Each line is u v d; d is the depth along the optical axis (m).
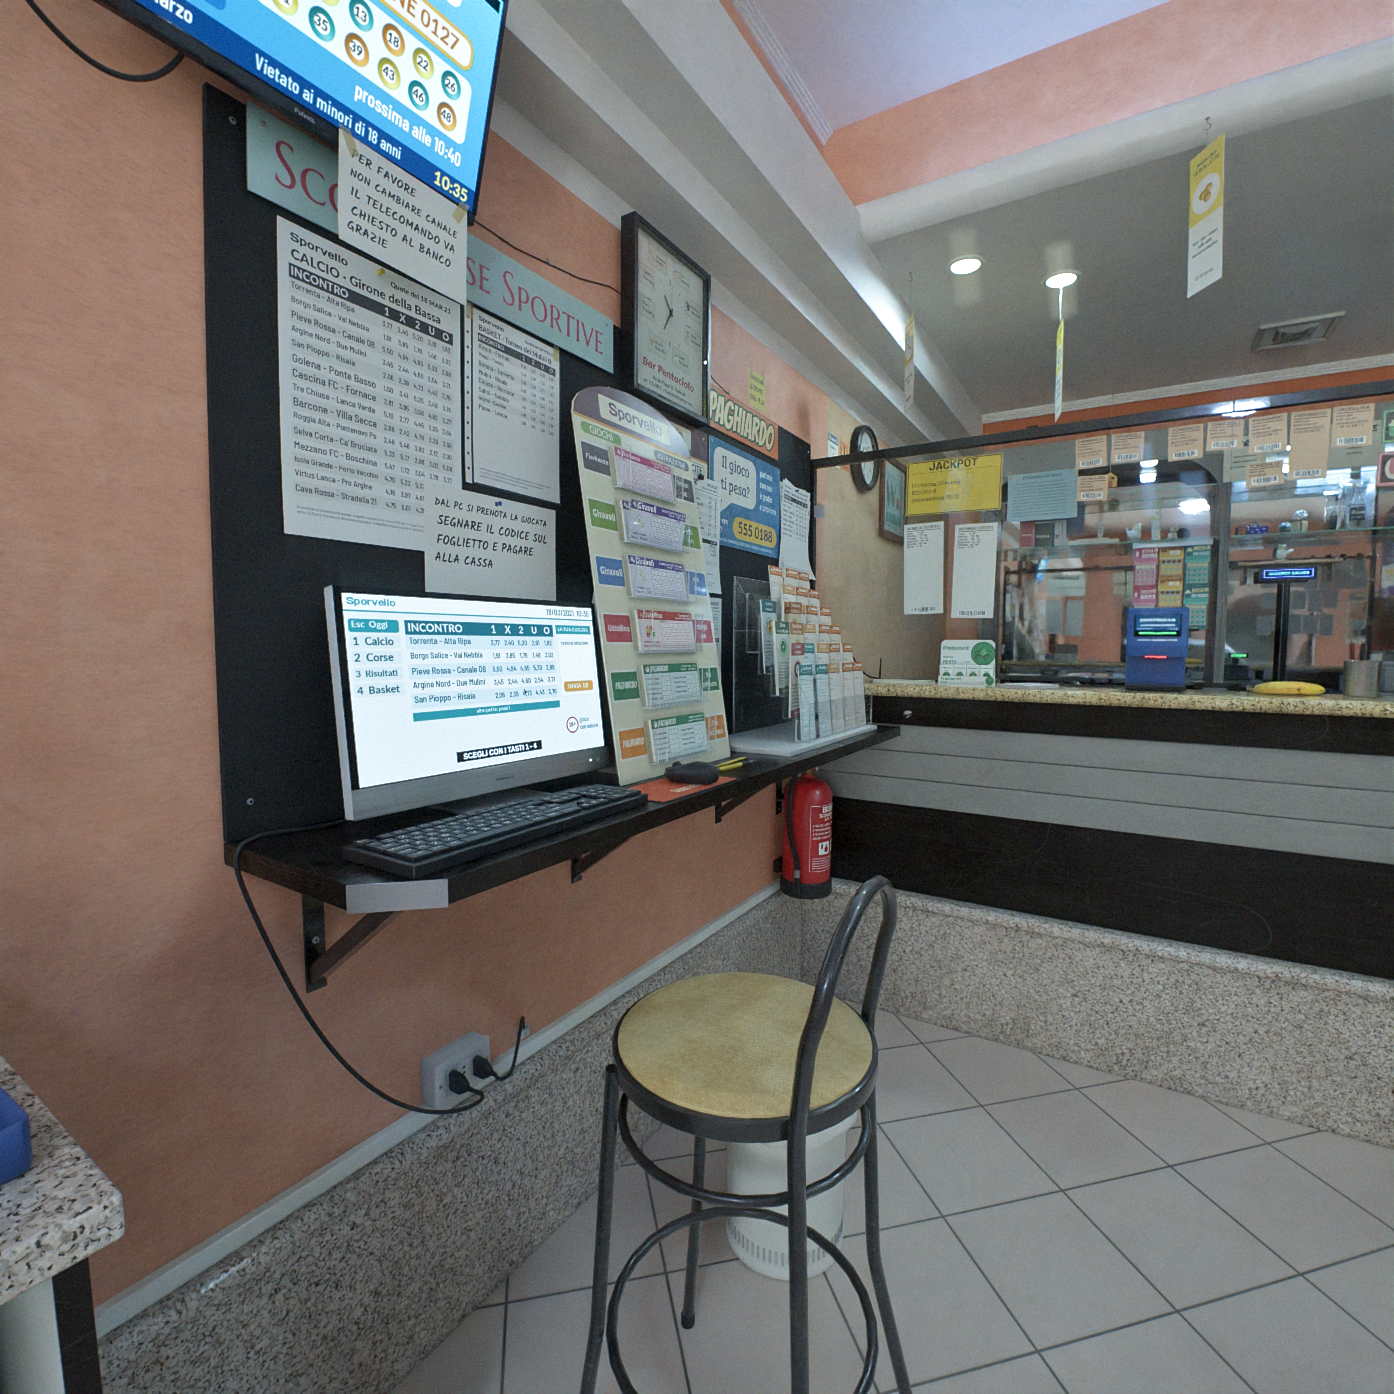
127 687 0.798
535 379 1.302
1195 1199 1.501
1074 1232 1.420
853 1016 0.979
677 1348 1.183
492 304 1.199
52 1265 0.373
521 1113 1.333
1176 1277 1.310
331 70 0.872
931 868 2.238
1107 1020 1.958
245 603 0.893
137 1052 0.816
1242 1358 1.149
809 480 2.389
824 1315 1.244
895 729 2.171
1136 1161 1.619
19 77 0.689
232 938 0.904
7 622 0.707
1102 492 1.948
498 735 1.103
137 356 0.791
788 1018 0.965
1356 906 1.679
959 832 2.185
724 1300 1.274
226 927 0.897
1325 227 1.995
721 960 1.979
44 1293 0.406
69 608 0.750
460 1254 1.217
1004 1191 1.534
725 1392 1.109
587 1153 1.506
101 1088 0.786
